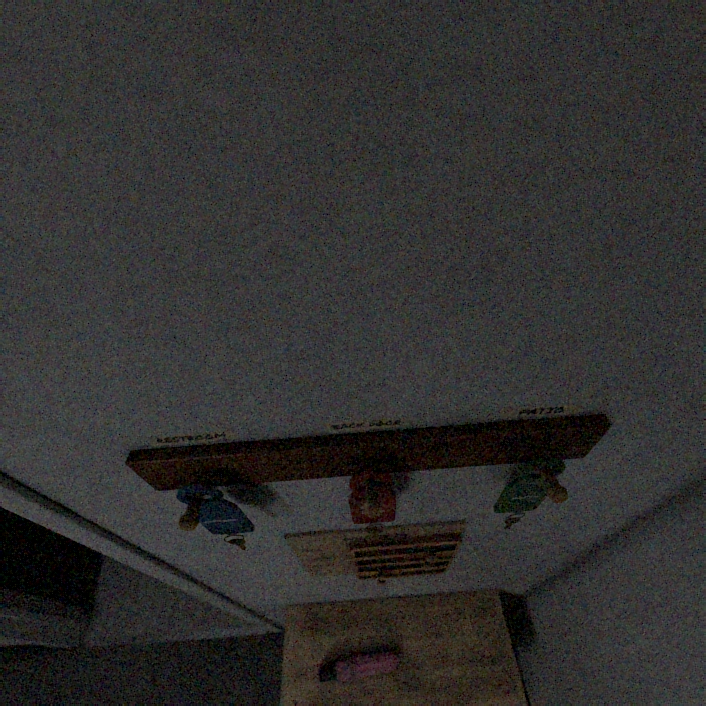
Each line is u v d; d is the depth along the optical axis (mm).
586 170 219
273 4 159
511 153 210
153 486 465
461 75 181
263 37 167
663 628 707
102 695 1559
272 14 161
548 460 409
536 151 210
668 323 322
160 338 301
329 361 334
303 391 365
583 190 228
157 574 805
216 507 447
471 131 200
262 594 1094
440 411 406
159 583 1832
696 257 271
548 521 723
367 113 191
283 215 229
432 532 708
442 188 222
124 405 366
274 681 1560
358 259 256
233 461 428
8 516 2101
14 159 198
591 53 178
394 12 163
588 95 191
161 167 205
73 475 469
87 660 1642
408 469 471
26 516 526
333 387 363
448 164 212
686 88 191
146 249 241
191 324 292
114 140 194
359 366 342
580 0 164
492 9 164
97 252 241
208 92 181
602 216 242
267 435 423
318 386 360
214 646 1651
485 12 165
